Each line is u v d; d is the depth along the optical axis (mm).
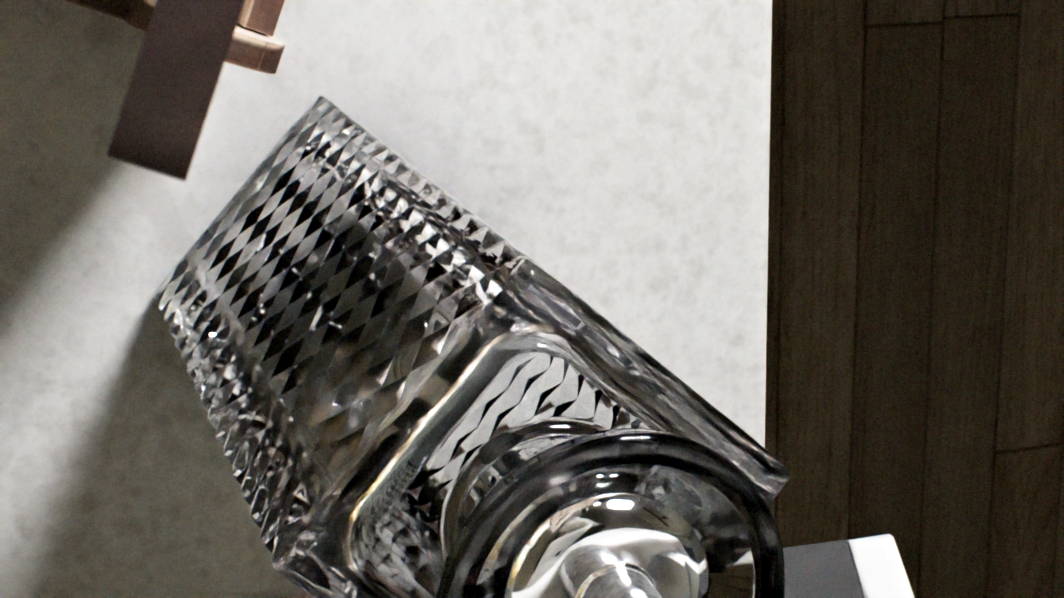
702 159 317
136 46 279
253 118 288
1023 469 1352
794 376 1262
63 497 295
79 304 287
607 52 305
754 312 329
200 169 287
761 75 316
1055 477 1365
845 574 194
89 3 229
